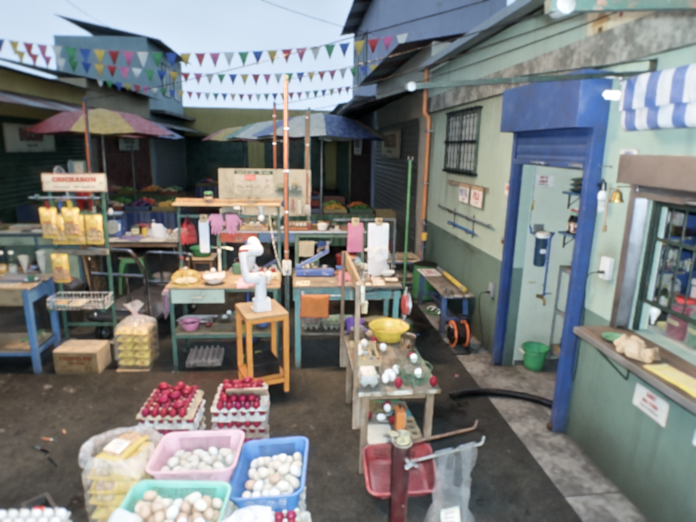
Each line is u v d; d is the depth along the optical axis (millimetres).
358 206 8349
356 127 7118
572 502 2487
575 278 2896
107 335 4416
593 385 2840
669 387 1871
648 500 2359
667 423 2246
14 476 2557
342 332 3315
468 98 4801
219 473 2010
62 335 4524
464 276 5091
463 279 5122
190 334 3811
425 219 6561
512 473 2720
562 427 3141
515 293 3981
